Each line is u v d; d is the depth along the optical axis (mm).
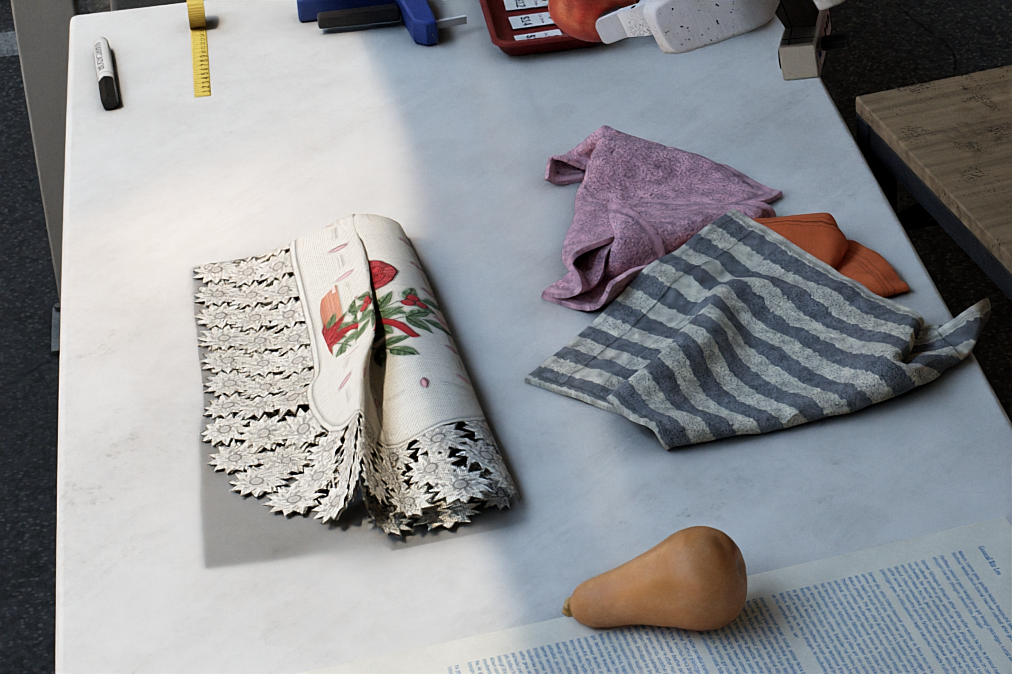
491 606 1807
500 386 2061
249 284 2196
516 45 2577
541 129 2455
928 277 2203
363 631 1782
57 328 3603
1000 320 3602
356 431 1927
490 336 2128
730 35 1746
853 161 2387
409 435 1947
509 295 2186
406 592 1822
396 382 2008
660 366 2026
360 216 2243
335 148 2427
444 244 2264
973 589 1816
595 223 2252
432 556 1860
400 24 2668
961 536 1872
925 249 3780
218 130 2463
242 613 1800
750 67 2564
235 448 1979
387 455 1929
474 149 2421
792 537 1876
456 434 1941
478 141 2435
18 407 3433
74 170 2395
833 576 1833
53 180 3479
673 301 2145
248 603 1811
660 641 1770
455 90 2531
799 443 1983
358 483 1864
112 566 1849
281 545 1873
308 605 1809
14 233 3859
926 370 2039
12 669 2936
